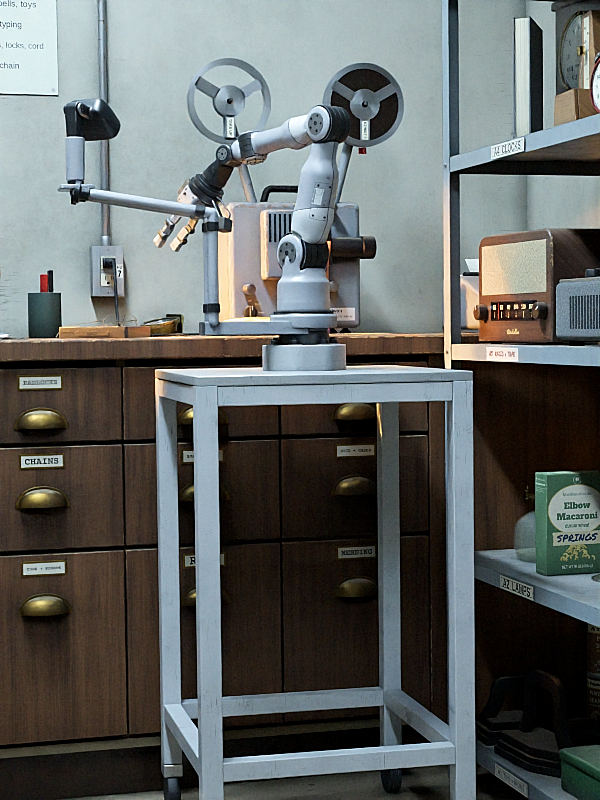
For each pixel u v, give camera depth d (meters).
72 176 2.747
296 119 2.832
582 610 2.643
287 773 2.654
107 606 3.103
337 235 3.519
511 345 2.934
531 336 2.939
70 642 3.086
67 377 3.064
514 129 2.980
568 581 2.862
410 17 3.868
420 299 3.905
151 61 3.704
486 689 3.324
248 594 3.178
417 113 3.883
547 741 2.984
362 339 3.199
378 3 3.845
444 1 3.177
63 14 3.645
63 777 3.144
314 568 3.213
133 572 3.114
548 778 2.897
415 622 3.276
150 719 3.135
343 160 3.522
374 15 3.844
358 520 3.233
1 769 3.111
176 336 3.467
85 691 3.098
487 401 3.298
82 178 2.753
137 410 3.103
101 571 3.097
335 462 3.215
